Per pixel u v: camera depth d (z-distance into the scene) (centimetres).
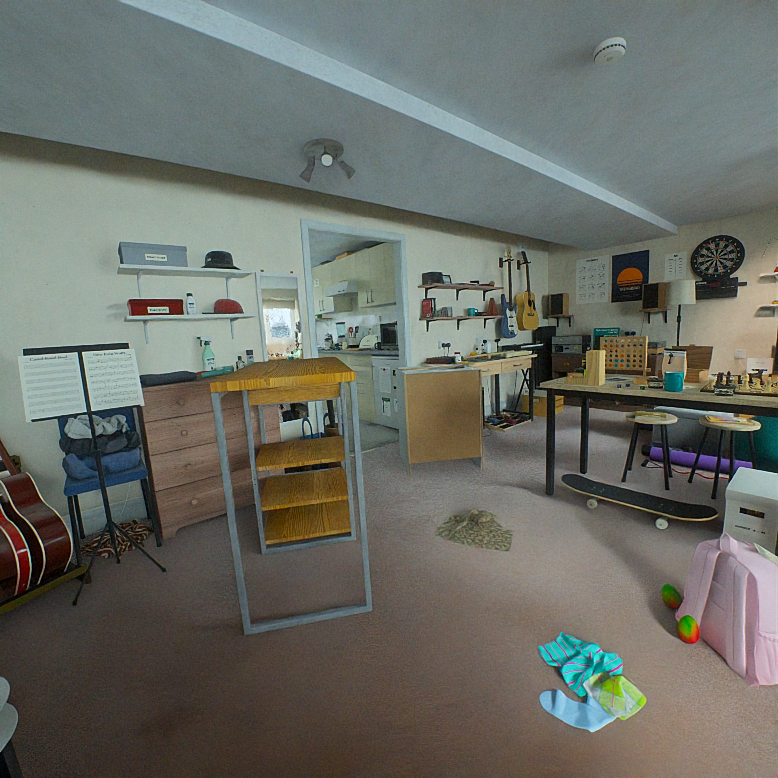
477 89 156.5
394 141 180.0
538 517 215.8
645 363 225.3
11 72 115.2
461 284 391.2
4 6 91.7
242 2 107.7
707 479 250.0
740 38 129.4
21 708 112.3
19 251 194.6
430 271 388.7
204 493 224.6
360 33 122.8
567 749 95.1
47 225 200.9
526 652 126.0
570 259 510.5
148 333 236.1
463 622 141.4
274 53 120.8
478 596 154.9
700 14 118.6
